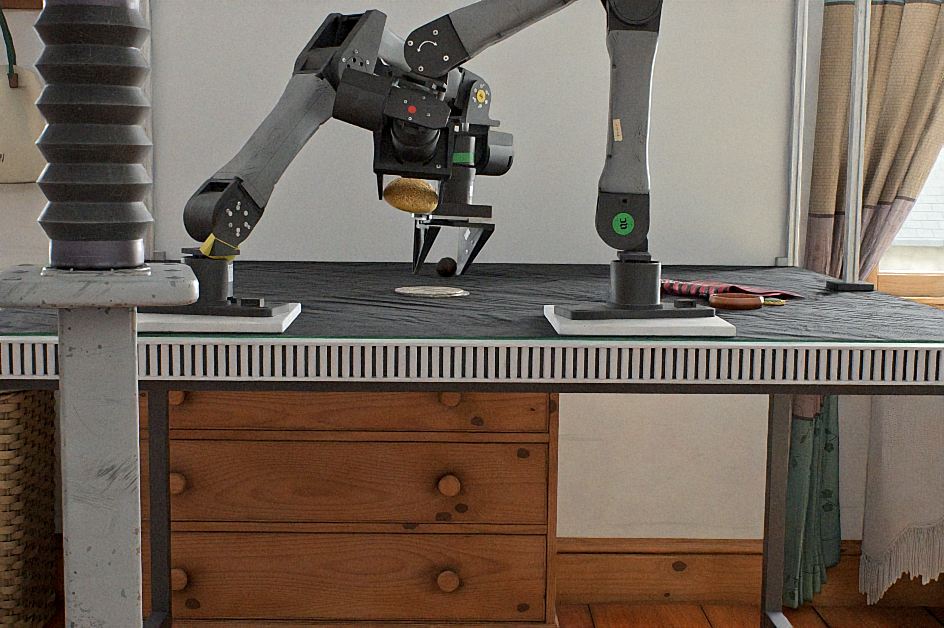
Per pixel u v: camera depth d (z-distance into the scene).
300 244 2.541
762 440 3.274
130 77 0.396
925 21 3.048
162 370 1.450
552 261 2.563
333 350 1.454
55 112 0.390
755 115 2.544
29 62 3.139
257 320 1.506
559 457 3.271
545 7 1.547
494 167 1.931
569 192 2.548
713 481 3.284
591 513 3.289
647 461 3.276
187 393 2.735
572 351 1.464
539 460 2.763
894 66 3.094
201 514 2.766
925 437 2.853
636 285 1.573
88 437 0.404
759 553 3.288
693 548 3.283
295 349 1.455
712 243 2.570
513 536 2.781
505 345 1.459
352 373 1.461
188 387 1.493
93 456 0.405
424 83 1.615
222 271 1.562
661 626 3.141
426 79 1.557
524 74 2.519
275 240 2.539
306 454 2.754
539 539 2.783
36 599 3.031
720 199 2.560
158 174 2.516
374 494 2.766
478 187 2.541
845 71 3.046
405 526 2.773
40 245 3.191
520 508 2.774
